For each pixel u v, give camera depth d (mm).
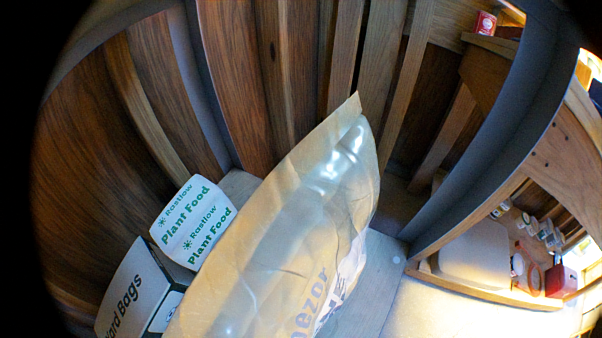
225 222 227
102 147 154
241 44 368
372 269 294
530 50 51
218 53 325
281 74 472
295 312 68
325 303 93
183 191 196
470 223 364
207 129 307
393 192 1049
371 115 794
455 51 480
